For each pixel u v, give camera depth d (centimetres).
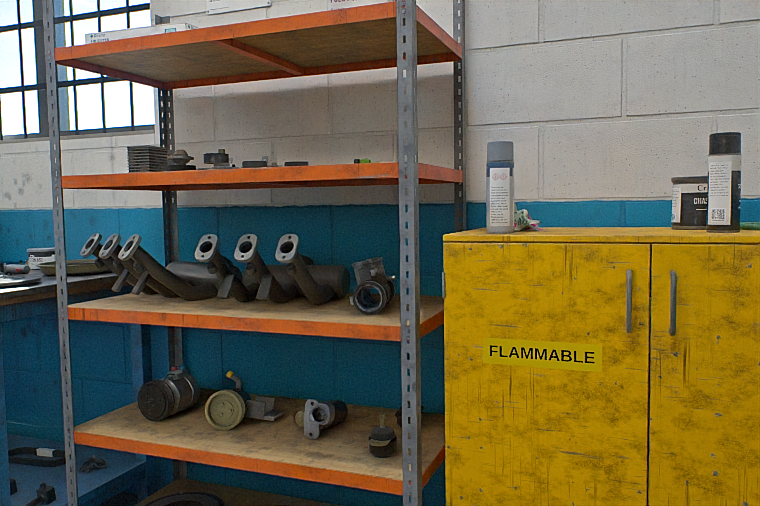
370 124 203.8
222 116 223.6
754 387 127.7
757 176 165.9
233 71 210.9
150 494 234.8
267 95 216.6
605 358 137.7
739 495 130.1
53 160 183.0
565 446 142.1
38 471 225.2
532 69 184.5
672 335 129.2
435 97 195.4
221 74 215.4
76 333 255.4
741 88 165.8
